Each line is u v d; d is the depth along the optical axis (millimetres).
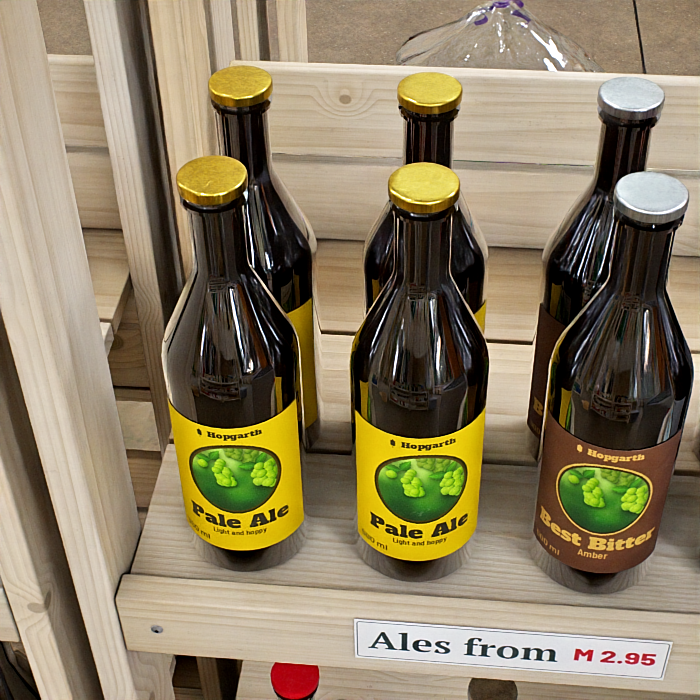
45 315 554
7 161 500
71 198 580
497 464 782
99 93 820
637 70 3036
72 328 592
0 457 621
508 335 865
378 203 917
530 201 902
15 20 497
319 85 857
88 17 783
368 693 1114
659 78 834
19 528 657
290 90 862
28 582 687
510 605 681
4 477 630
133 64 823
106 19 783
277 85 860
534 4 3304
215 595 690
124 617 700
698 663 674
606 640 666
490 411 810
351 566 718
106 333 876
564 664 685
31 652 733
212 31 875
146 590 693
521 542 729
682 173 882
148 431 2149
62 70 870
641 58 3089
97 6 777
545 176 887
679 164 869
